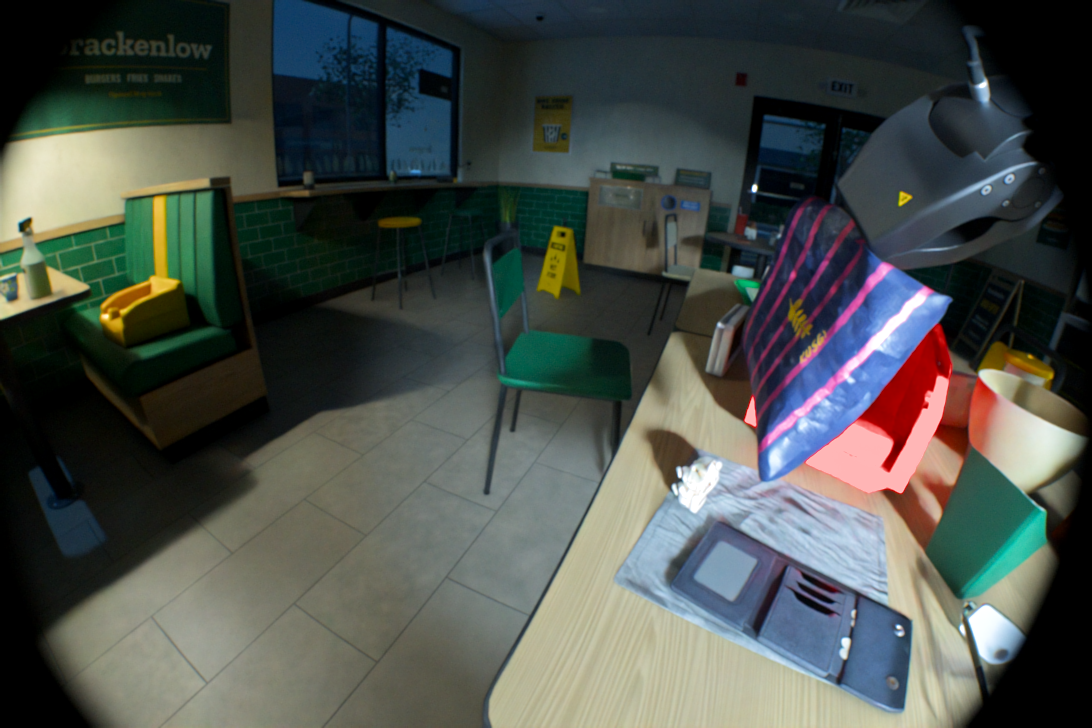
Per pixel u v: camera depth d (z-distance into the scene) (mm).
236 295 1496
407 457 1574
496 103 4838
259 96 2275
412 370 2247
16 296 913
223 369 1506
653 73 4076
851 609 252
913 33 2216
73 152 1394
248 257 2572
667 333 2990
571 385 1194
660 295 2797
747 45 3546
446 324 2919
